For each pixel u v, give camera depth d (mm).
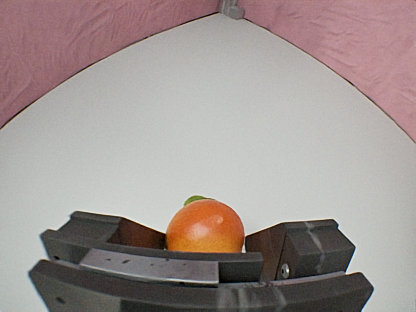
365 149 357
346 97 434
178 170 297
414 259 241
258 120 360
